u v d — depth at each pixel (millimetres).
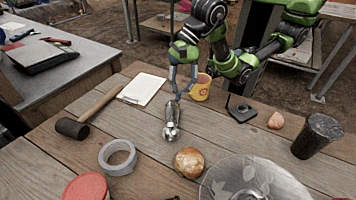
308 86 2188
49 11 3396
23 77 820
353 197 534
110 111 752
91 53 1001
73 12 3745
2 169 557
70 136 618
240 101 827
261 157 620
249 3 1052
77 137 610
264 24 1057
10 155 592
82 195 443
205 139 669
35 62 806
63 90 807
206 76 807
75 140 643
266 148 647
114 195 514
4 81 632
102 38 3059
